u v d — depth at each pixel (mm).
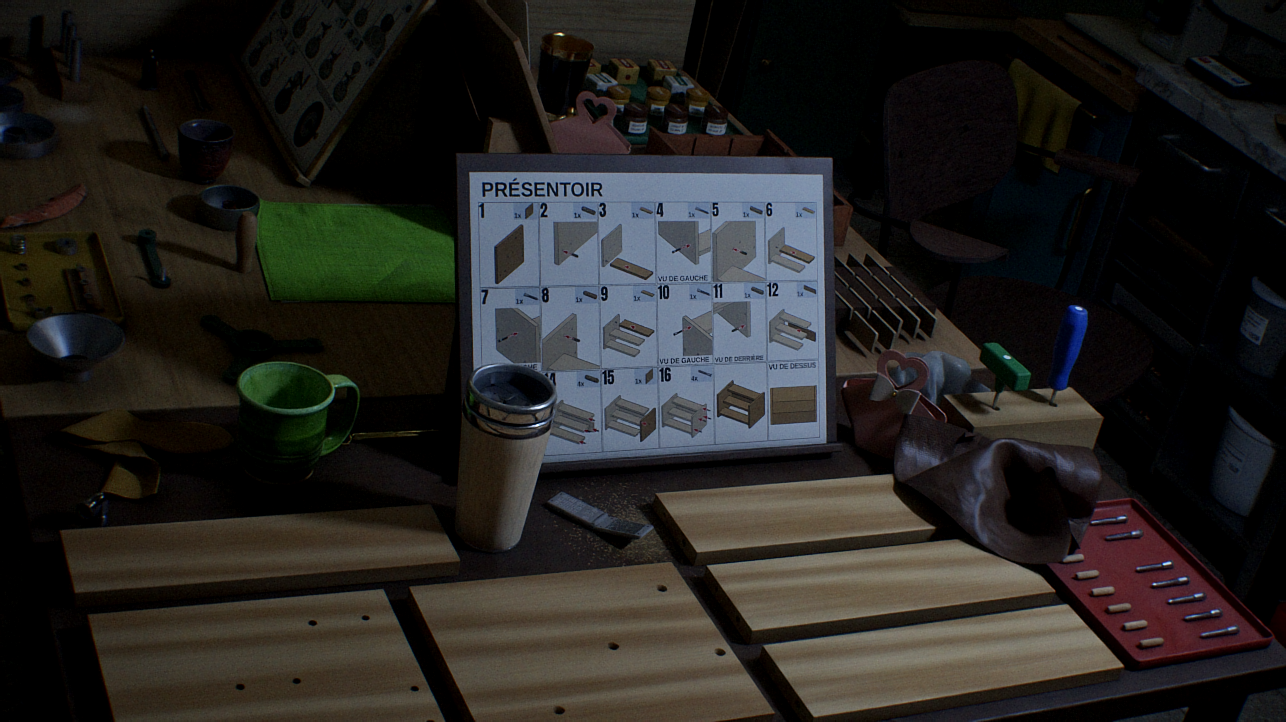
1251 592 3530
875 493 1961
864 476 1988
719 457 1966
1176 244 3748
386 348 2061
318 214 2323
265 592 1627
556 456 1891
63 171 2294
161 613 1541
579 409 1901
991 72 3434
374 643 1568
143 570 1587
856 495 1950
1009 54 4097
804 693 1629
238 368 1945
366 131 2415
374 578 1670
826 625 1738
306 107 2464
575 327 1895
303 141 2429
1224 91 3609
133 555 1603
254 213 2249
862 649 1705
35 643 1861
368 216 2347
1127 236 3881
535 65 2984
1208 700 1822
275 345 2004
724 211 1968
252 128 2529
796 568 1804
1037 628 1793
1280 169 3350
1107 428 4161
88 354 1890
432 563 1690
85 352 1891
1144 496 3912
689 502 1871
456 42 2579
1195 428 3772
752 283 1988
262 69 2629
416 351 2068
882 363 2044
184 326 2012
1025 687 1712
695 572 1795
